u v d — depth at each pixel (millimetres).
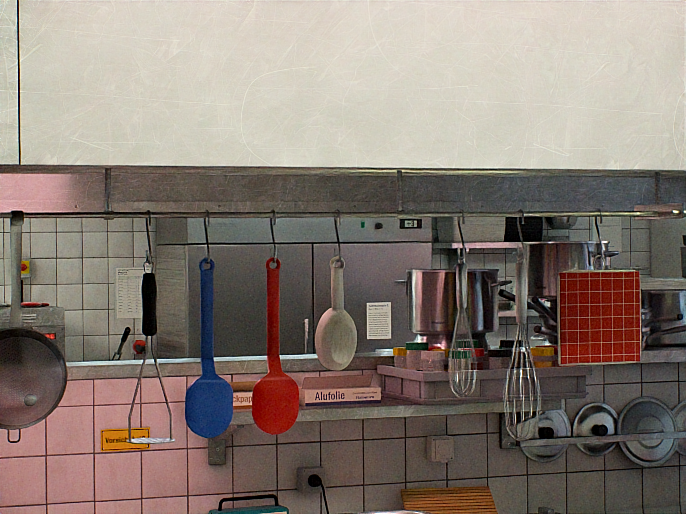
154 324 3404
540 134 2490
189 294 9540
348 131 2386
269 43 2346
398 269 9975
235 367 5606
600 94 2524
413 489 5706
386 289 9949
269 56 2346
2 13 2220
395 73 2411
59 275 10031
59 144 2246
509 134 2472
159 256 10122
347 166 2386
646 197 6187
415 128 2421
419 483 5838
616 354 3773
